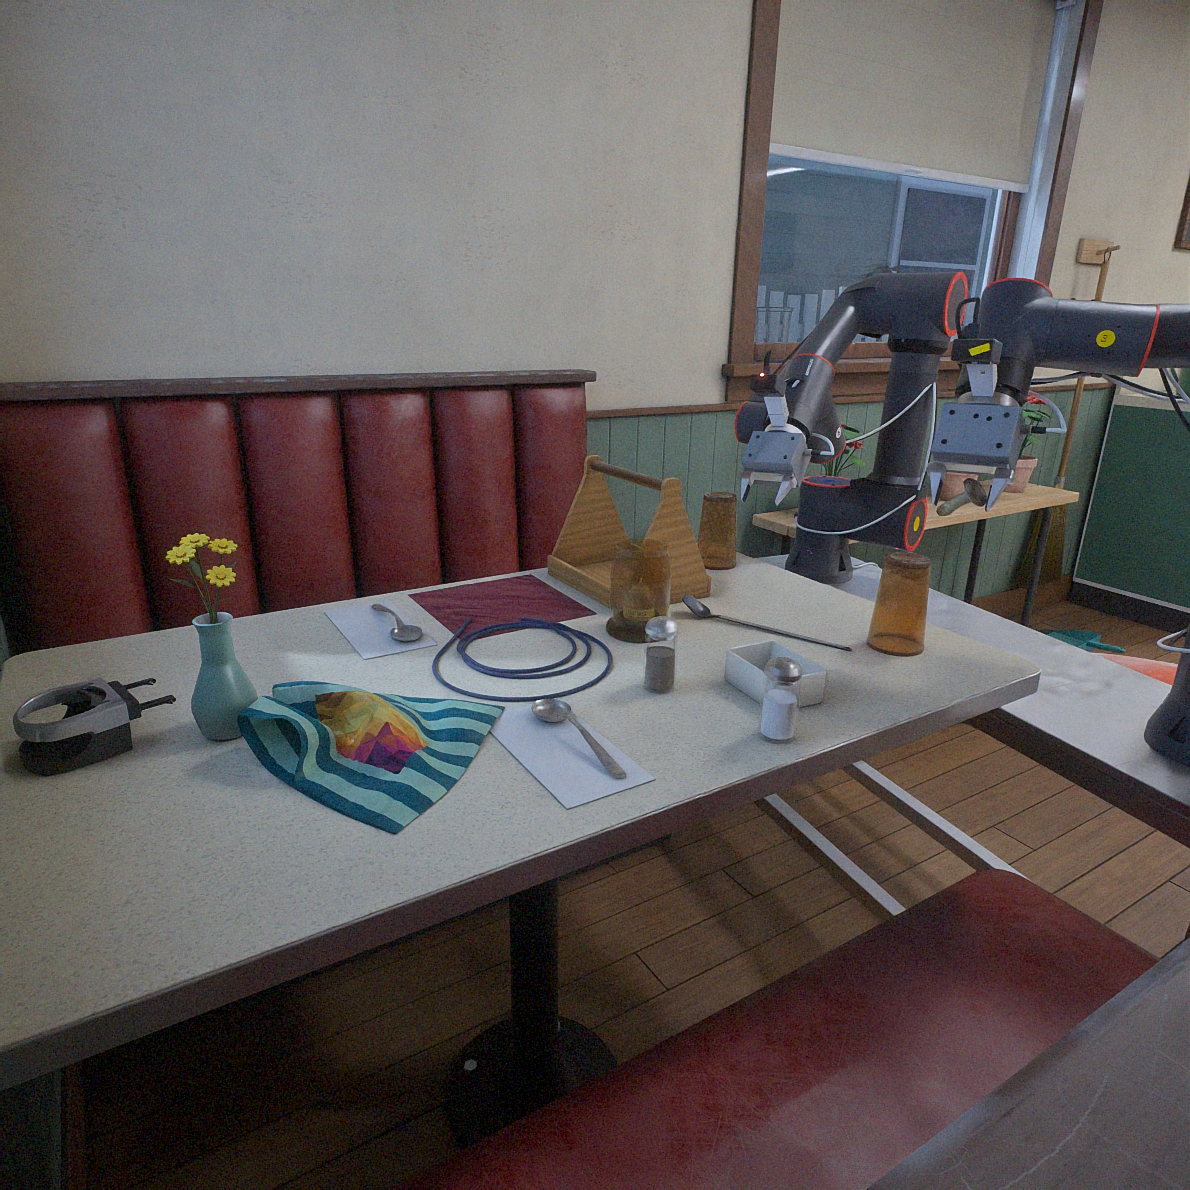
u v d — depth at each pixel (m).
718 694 0.969
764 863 1.841
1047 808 2.067
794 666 0.836
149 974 0.550
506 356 1.883
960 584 3.141
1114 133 2.835
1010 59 2.563
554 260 1.877
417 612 1.212
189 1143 1.203
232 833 0.698
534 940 1.156
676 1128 0.759
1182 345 0.964
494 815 0.729
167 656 1.045
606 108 1.837
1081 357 0.933
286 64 1.490
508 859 0.671
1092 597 3.489
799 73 2.161
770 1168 0.722
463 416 1.744
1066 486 3.342
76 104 1.351
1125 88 2.795
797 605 1.271
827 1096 0.790
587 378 1.882
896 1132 0.756
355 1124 1.236
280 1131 1.223
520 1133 0.762
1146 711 1.210
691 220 2.039
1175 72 2.918
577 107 1.801
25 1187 0.838
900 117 2.389
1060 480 3.186
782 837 1.933
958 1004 0.899
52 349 1.430
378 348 1.725
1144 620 3.326
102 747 0.798
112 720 0.798
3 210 1.342
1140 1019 0.161
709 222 2.068
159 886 0.633
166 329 1.512
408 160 1.648
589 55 1.781
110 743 0.803
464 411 1.743
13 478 1.363
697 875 1.797
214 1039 1.374
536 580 1.363
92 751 0.792
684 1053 0.841
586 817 0.729
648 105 1.888
